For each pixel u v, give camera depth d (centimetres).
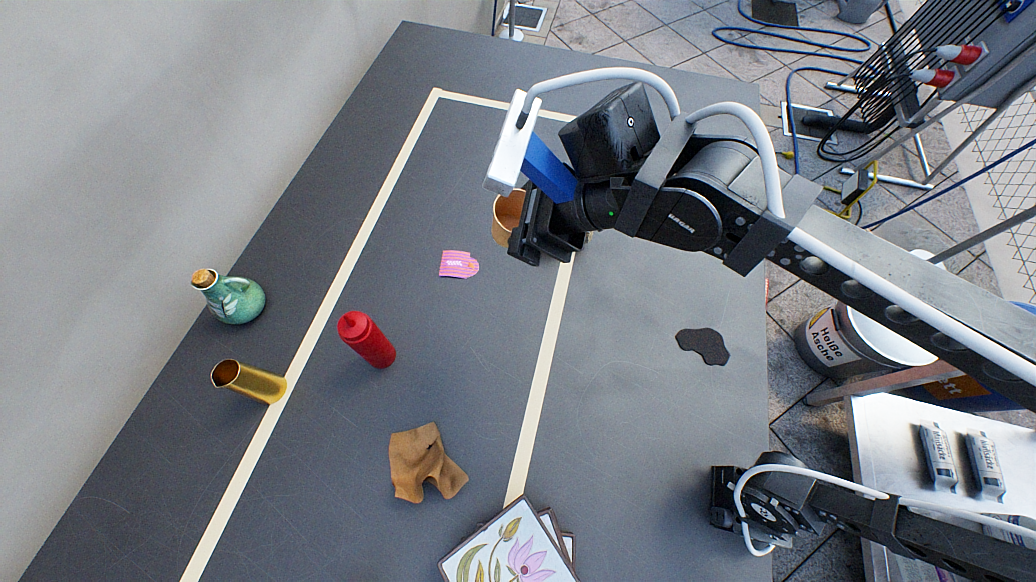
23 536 65.6
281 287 81.0
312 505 63.2
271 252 84.9
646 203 28.4
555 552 55.3
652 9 289.4
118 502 63.1
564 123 103.8
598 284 82.0
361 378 72.6
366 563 59.8
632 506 63.6
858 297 24.6
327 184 93.6
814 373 166.2
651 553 60.7
